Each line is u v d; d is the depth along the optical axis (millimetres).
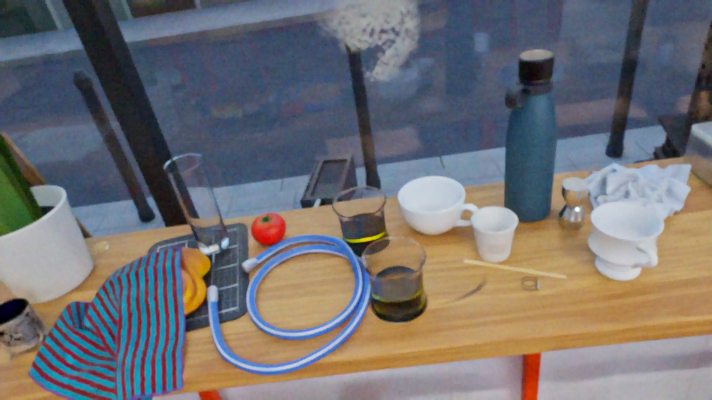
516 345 607
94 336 687
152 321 681
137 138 978
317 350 613
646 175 820
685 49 4119
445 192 811
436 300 669
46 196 822
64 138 4531
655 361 1194
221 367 629
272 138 3883
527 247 730
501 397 1261
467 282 688
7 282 758
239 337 666
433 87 4261
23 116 5223
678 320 590
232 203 2947
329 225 849
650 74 3824
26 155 4323
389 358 615
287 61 5504
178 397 1229
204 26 7096
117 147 2662
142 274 718
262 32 6767
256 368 607
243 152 3751
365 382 1216
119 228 2900
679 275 645
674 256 673
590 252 702
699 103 1941
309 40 6087
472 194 863
